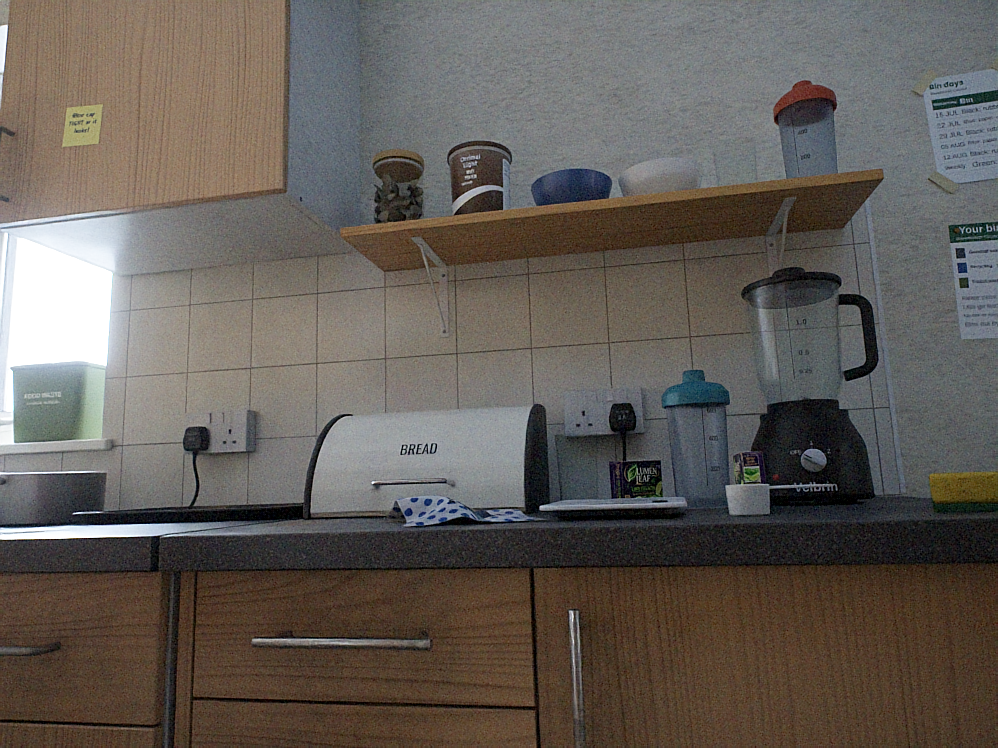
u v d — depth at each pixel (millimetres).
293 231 1309
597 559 670
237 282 1483
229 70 1180
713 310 1276
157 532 834
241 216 1229
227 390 1449
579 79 1398
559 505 782
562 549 678
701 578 687
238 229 1289
